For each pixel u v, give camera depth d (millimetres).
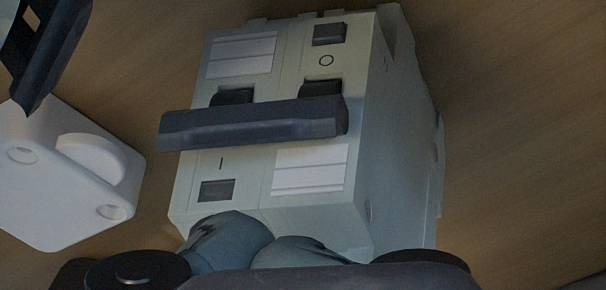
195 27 312
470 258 375
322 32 274
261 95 271
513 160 338
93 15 313
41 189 341
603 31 298
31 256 400
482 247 370
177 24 312
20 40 247
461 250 372
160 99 335
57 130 334
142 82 330
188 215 258
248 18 308
